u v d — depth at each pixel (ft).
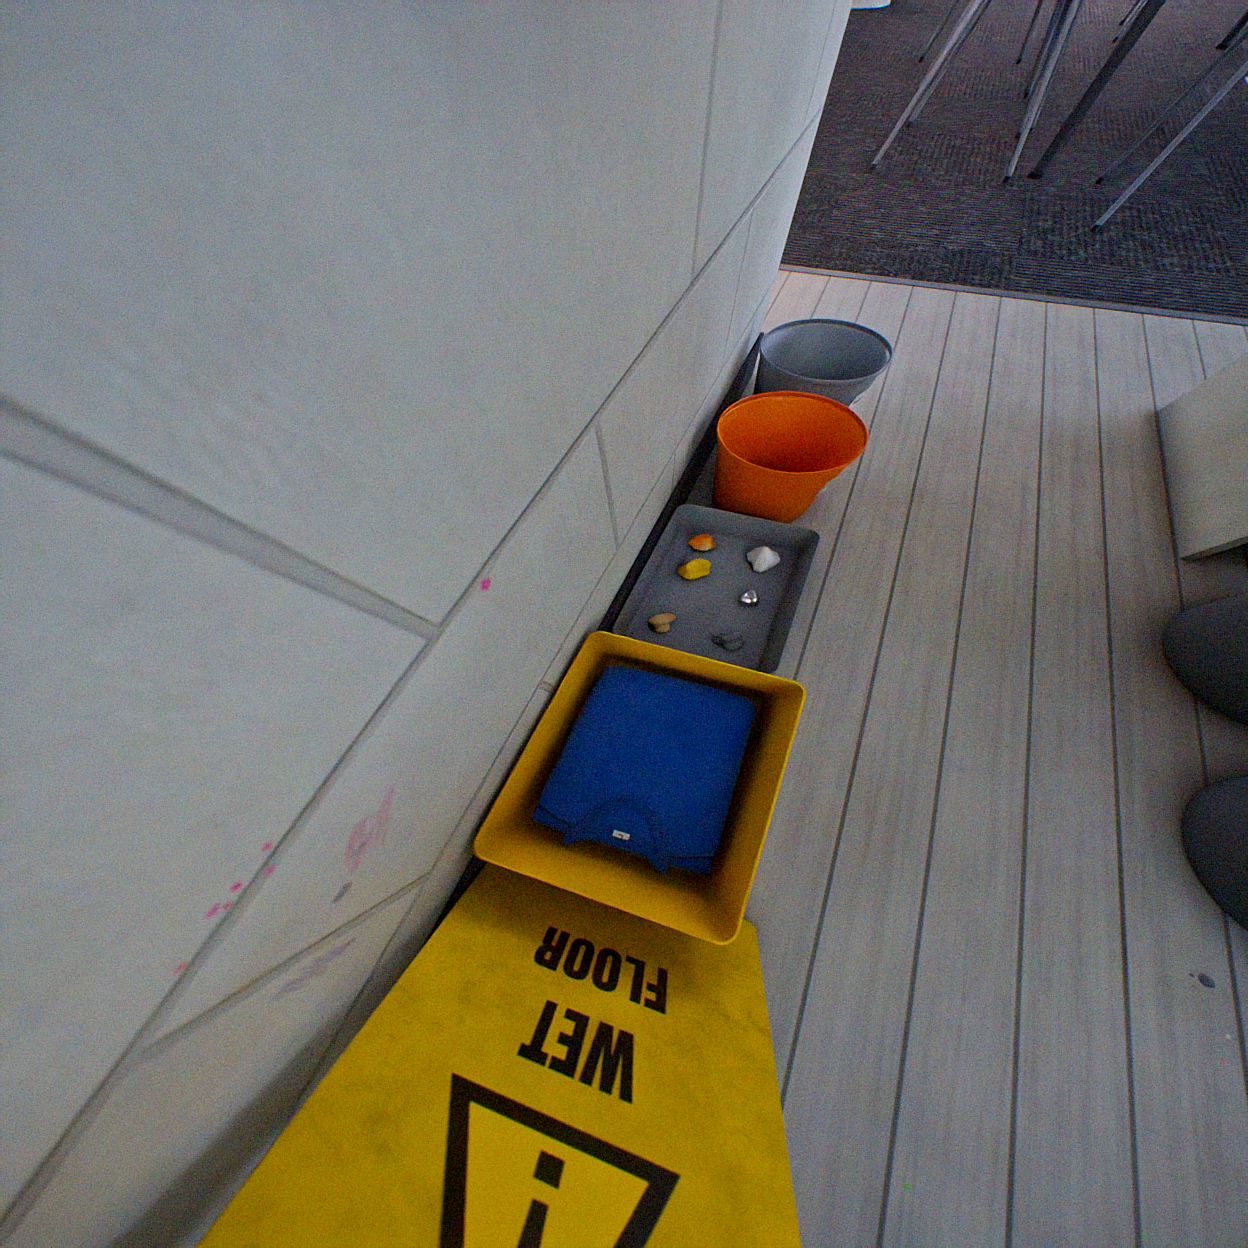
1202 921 1.463
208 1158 0.643
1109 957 1.424
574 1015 0.956
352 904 0.739
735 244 1.293
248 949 0.535
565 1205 0.643
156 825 0.363
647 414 1.166
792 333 2.270
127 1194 0.512
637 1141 0.749
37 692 0.261
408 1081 0.750
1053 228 3.715
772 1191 0.728
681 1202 0.682
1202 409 2.353
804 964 1.434
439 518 0.541
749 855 1.232
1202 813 1.560
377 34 0.284
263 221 0.269
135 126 0.211
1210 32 6.344
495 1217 0.612
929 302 3.232
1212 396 2.329
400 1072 0.761
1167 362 2.844
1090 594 2.054
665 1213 0.664
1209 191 3.974
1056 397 2.708
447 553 0.586
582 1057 0.870
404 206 0.346
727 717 1.587
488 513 0.639
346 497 0.404
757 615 2.033
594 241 0.609
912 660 1.920
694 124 0.745
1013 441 2.538
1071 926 1.465
